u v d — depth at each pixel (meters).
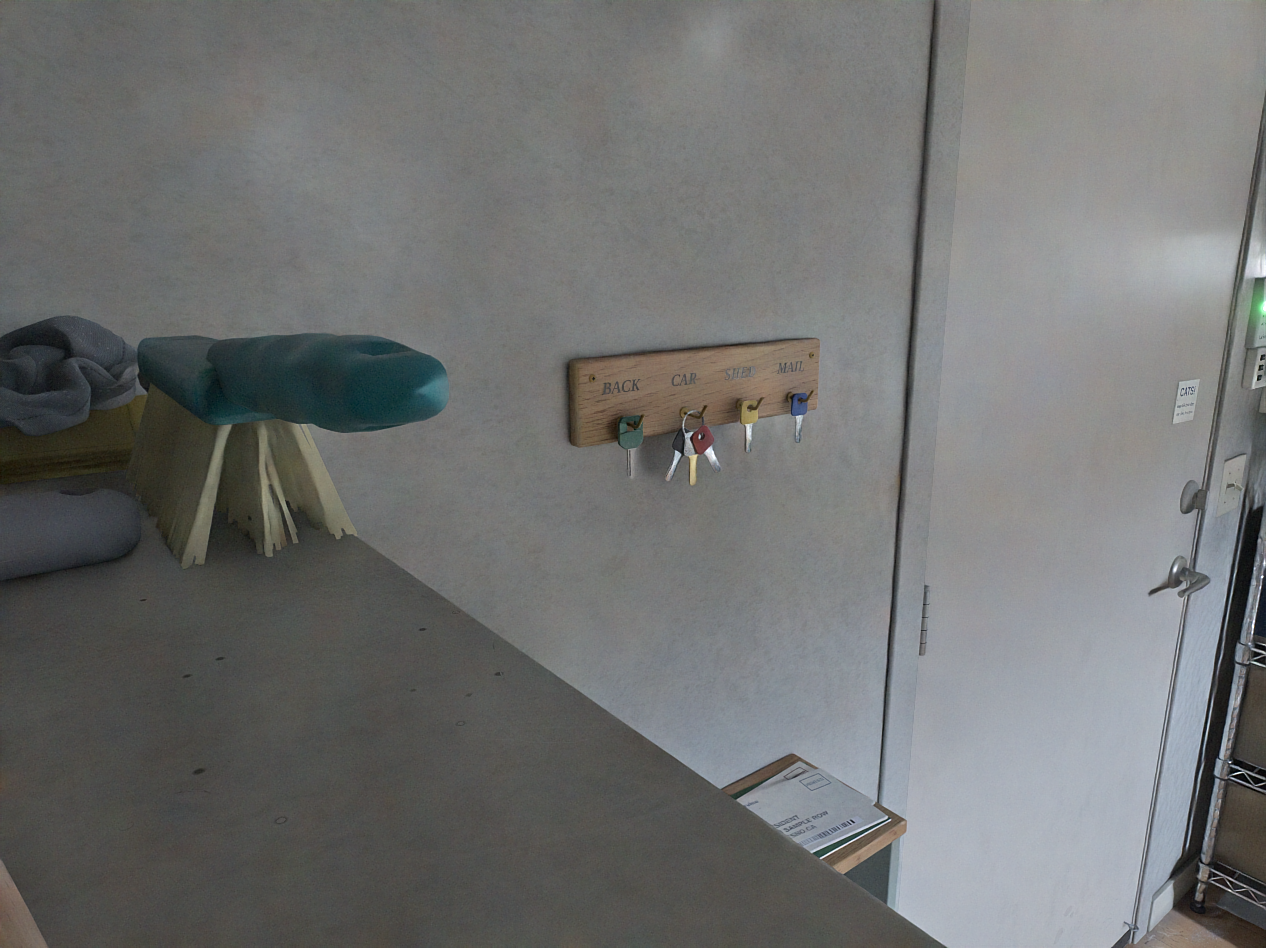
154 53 0.494
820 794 0.904
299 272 0.565
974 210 1.015
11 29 0.454
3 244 0.469
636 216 0.720
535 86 0.642
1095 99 1.132
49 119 0.470
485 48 0.613
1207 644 1.827
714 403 0.794
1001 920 1.457
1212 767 2.020
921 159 0.934
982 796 1.323
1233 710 1.860
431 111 0.598
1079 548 1.363
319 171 0.560
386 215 0.593
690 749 0.890
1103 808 1.646
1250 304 1.578
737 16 0.744
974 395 1.092
